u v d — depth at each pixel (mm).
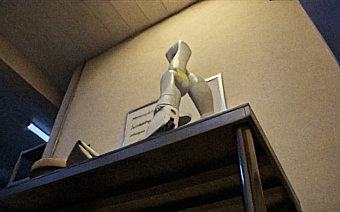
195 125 634
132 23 2659
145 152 670
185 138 627
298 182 1069
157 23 2627
